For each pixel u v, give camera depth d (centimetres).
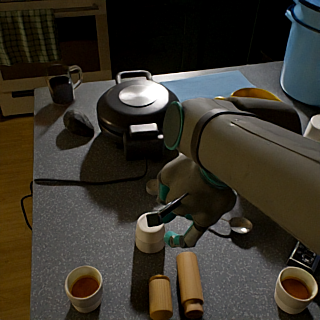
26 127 255.1
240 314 67.2
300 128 41.5
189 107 38.7
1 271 175.7
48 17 211.6
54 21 216.6
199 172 50.9
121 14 231.2
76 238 78.8
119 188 89.3
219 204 52.7
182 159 54.6
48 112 111.7
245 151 28.3
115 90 99.3
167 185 55.9
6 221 196.8
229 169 30.1
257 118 35.4
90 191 88.6
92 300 63.8
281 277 67.1
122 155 97.9
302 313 67.6
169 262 74.7
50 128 106.1
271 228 81.0
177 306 68.2
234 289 70.7
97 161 96.2
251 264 74.6
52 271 73.2
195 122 36.2
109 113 93.5
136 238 75.9
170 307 64.7
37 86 245.4
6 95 246.1
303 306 64.2
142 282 71.6
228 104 40.2
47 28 215.7
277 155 25.5
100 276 65.6
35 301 68.8
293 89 114.5
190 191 51.7
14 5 209.8
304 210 22.0
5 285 170.6
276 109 41.3
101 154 98.2
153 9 233.5
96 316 66.8
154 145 91.0
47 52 224.5
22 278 173.1
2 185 215.6
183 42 252.1
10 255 181.9
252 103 40.8
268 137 27.7
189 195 51.8
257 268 73.9
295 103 115.8
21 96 245.1
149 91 98.5
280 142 26.4
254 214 83.8
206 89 119.8
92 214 83.5
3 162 229.6
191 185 51.8
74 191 88.5
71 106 114.1
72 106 114.1
